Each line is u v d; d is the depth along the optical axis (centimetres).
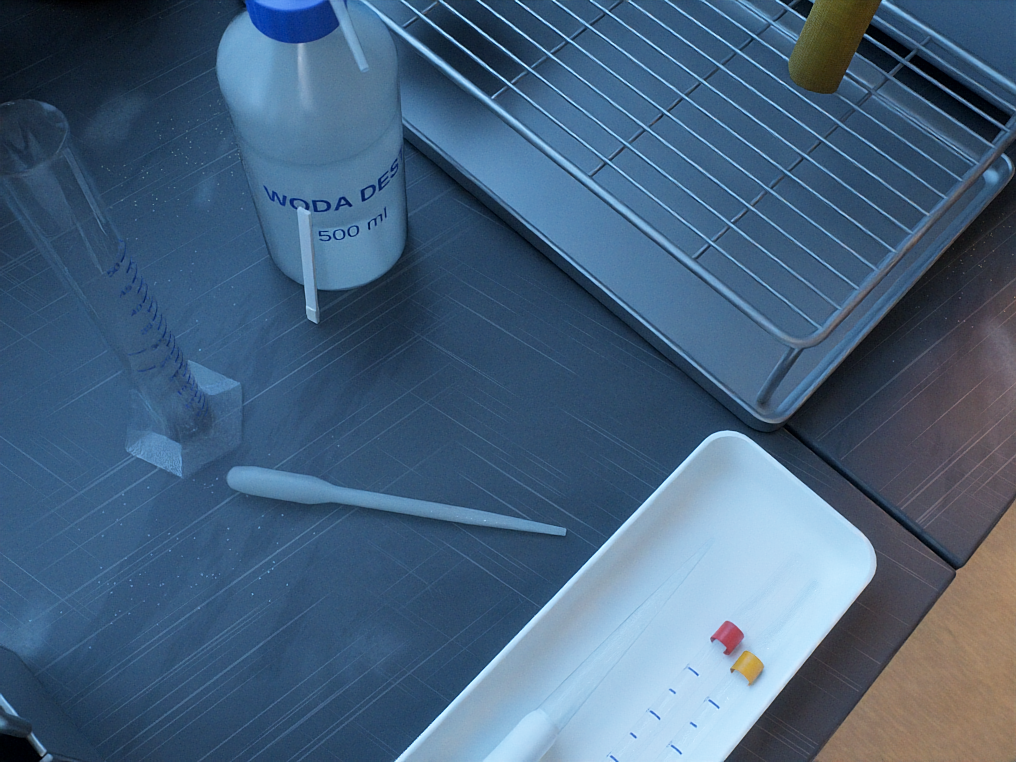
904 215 52.3
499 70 55.6
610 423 46.7
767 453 43.7
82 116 53.4
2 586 42.2
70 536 43.3
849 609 43.2
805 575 43.4
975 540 44.9
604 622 42.2
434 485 45.0
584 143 45.8
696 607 42.6
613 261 50.3
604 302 48.8
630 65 56.1
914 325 49.7
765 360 48.2
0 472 44.5
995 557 138.6
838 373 48.3
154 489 44.4
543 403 47.0
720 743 38.9
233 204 51.3
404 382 47.2
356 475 45.1
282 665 41.3
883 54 57.7
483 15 57.4
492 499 44.8
